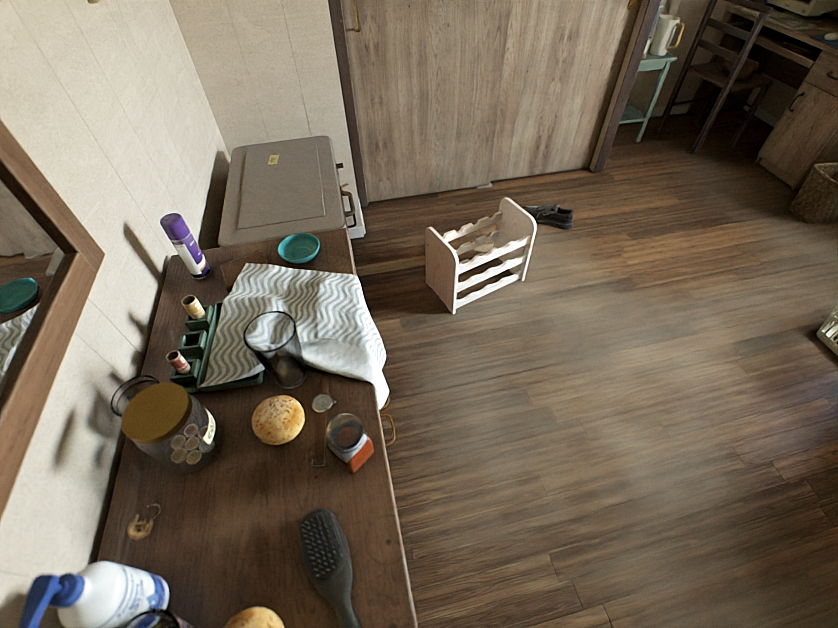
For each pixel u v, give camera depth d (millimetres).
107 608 460
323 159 1570
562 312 1961
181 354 826
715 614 1189
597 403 1648
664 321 1914
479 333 1888
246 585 580
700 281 2078
